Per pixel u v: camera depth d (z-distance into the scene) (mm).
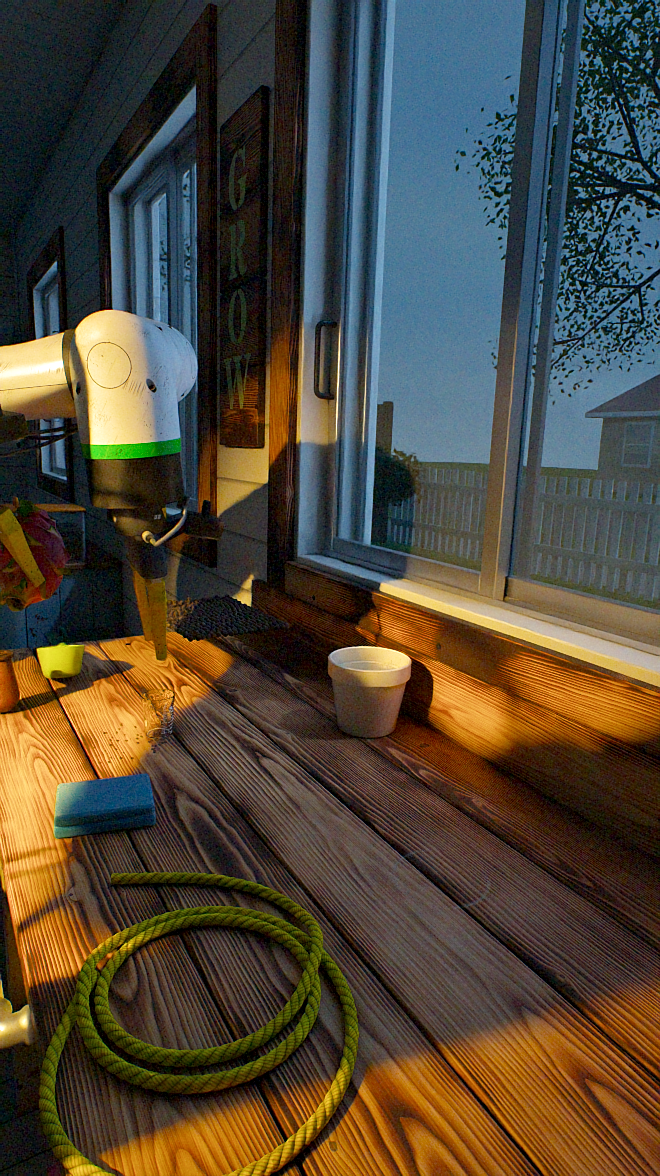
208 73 1398
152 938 499
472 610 866
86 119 2386
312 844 631
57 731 854
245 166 1285
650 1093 395
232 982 466
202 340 1535
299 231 1153
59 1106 376
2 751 795
